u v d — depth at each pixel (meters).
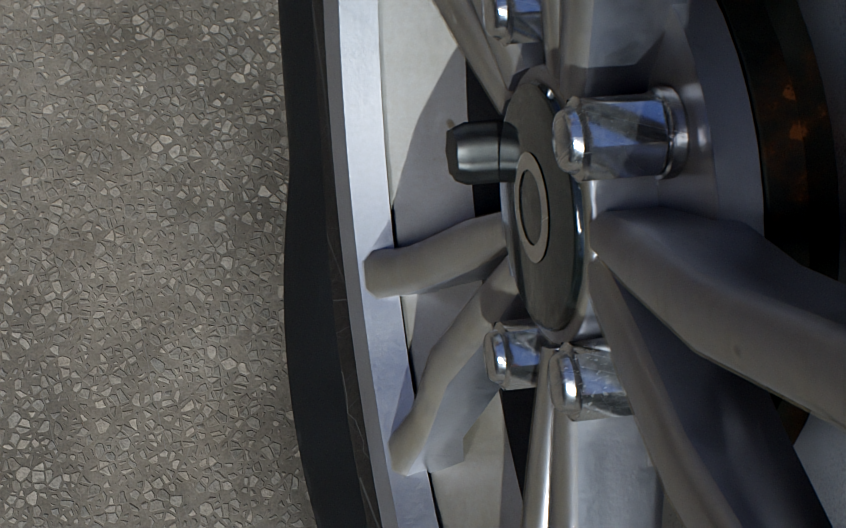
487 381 0.539
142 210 0.762
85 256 0.758
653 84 0.372
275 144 0.767
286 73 0.685
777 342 0.257
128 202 0.762
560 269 0.400
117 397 0.748
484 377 0.535
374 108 0.620
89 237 0.760
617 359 0.357
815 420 0.361
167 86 0.772
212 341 0.752
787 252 0.346
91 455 0.744
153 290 0.756
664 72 0.363
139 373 0.750
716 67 0.343
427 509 0.613
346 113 0.626
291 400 0.702
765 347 0.262
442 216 0.623
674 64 0.356
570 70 0.372
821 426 0.358
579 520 0.411
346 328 0.662
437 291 0.627
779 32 0.344
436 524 0.608
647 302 0.325
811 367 0.245
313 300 0.679
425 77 0.609
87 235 0.760
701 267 0.300
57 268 0.757
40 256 0.758
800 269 0.290
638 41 0.361
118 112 0.769
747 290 0.275
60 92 0.771
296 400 0.696
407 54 0.609
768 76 0.343
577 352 0.385
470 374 0.529
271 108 0.770
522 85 0.413
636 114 0.352
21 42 0.775
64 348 0.751
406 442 0.606
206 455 0.744
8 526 0.738
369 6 0.600
